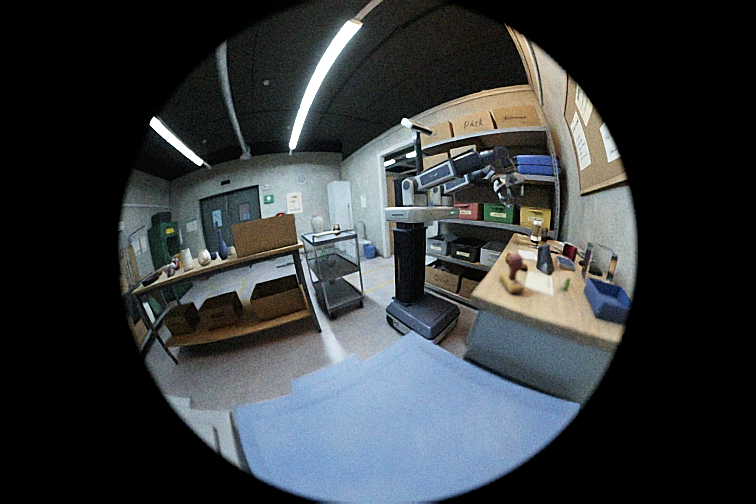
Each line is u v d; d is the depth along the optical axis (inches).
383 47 28.68
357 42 24.00
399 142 87.80
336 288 73.50
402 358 9.73
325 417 4.92
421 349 10.79
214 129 46.25
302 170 143.85
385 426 4.53
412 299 50.45
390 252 140.40
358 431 4.19
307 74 42.07
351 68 44.97
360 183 138.82
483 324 9.02
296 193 146.34
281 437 2.61
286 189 138.69
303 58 27.76
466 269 70.95
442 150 60.23
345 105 86.32
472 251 52.68
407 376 8.07
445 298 66.97
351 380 8.30
